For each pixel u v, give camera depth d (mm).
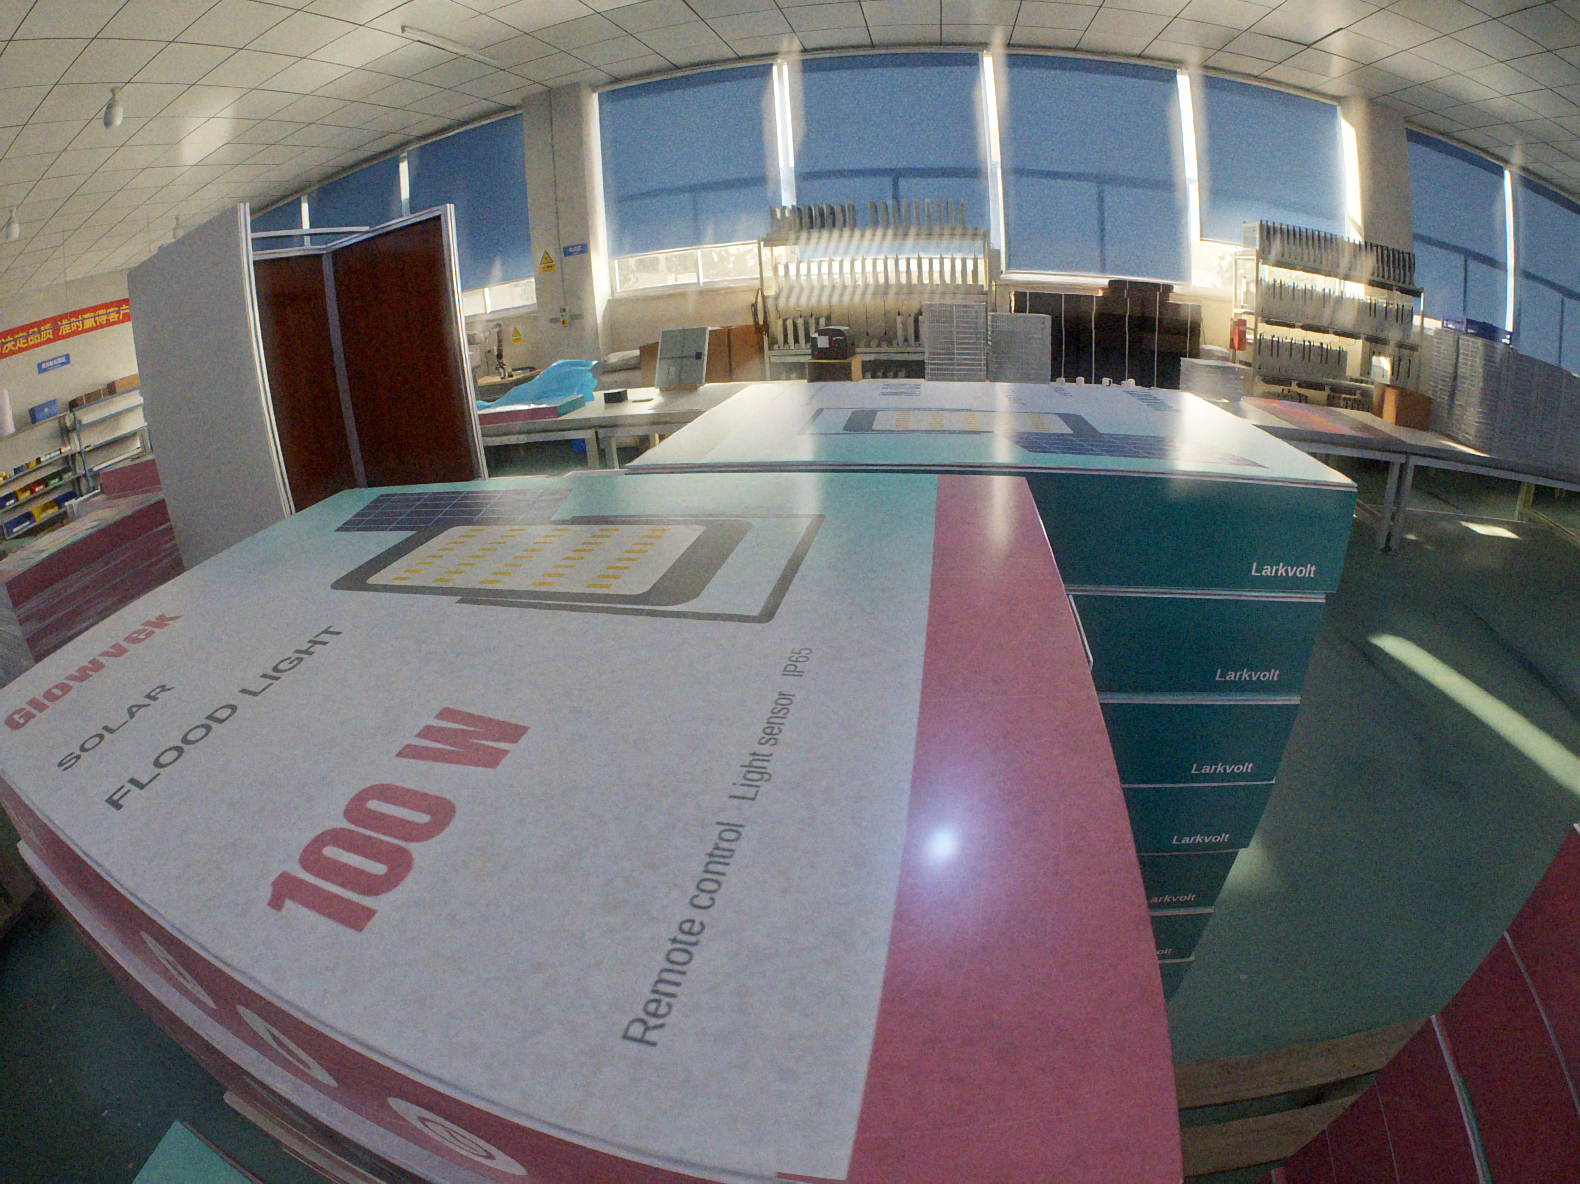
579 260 6029
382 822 153
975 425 537
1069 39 4315
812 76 5133
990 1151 79
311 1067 125
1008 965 112
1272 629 432
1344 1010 1008
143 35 1715
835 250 5824
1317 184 4463
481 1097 92
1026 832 144
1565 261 3611
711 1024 106
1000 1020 101
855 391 719
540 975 115
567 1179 103
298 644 249
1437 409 3281
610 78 5298
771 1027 105
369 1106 125
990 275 5168
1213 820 509
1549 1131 101
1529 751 1516
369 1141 134
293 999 101
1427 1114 204
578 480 449
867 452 466
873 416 585
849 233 5248
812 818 155
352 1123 138
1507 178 3532
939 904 128
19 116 1538
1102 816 145
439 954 117
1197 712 467
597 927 127
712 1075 96
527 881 138
